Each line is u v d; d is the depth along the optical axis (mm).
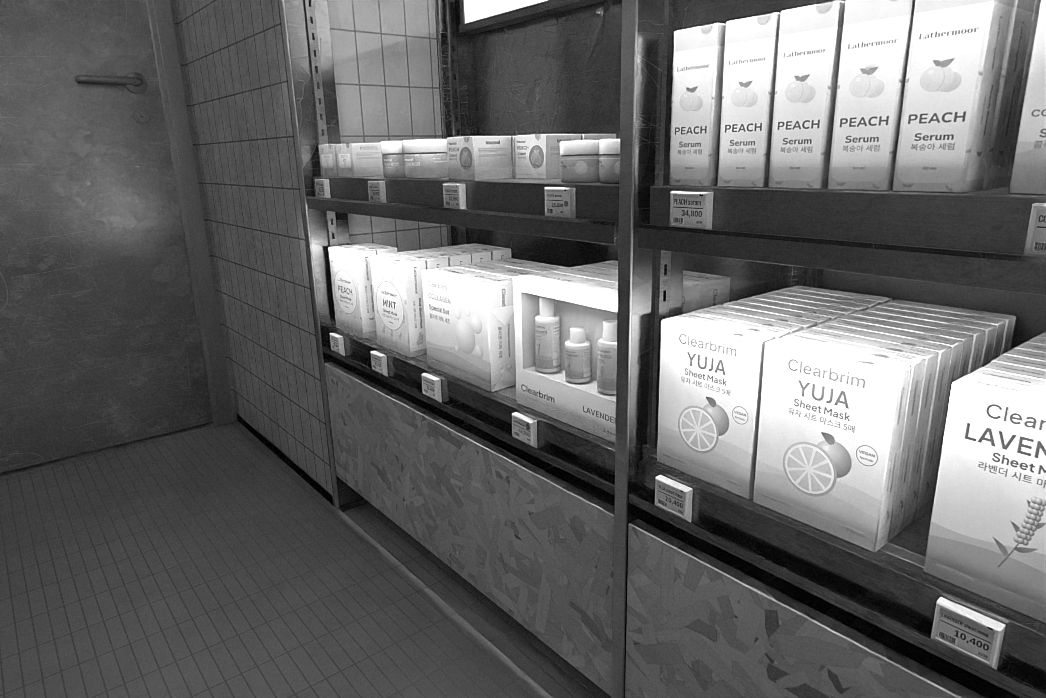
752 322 743
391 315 1279
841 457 628
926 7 506
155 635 1197
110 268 1886
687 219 680
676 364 761
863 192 554
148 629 1213
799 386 647
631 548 831
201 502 1658
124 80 1764
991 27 482
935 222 517
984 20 481
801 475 664
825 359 622
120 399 1967
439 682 1074
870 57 544
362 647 1155
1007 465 525
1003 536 537
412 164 1119
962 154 507
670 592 793
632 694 884
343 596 1290
